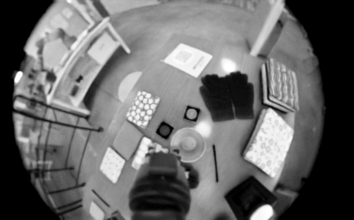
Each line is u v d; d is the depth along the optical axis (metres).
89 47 1.134
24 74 2.618
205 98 0.356
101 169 0.357
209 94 0.357
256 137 0.236
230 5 1.710
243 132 0.297
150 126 0.382
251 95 0.316
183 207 0.068
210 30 1.468
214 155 0.295
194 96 0.378
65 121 1.712
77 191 1.112
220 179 0.269
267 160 0.201
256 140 0.231
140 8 2.640
